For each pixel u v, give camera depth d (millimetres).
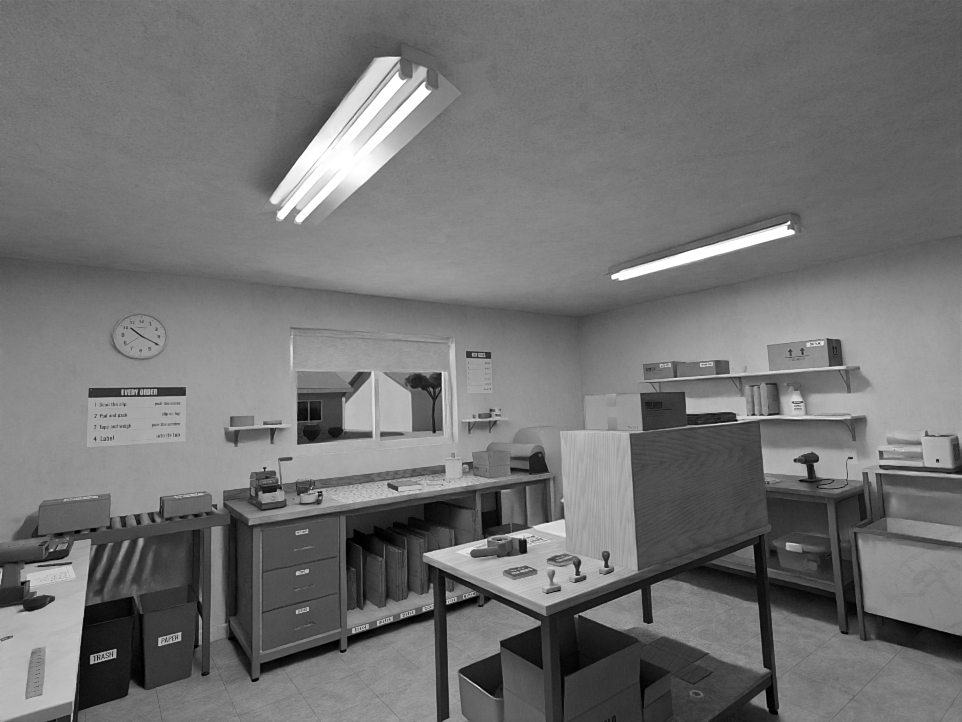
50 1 1158
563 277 3906
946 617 2753
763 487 2465
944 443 3011
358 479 4024
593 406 2180
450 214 2536
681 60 1442
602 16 1265
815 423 3812
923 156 2094
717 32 1336
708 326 4510
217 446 3486
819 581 3238
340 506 3167
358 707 2544
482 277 3814
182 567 3299
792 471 3931
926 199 2571
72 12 1192
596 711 1729
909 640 3015
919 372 3332
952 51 1446
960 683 2558
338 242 2897
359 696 2641
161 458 3288
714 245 3070
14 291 2943
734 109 1698
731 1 1233
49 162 1880
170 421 3335
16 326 2933
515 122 1728
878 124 1828
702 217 2710
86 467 3059
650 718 1975
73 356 3073
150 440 3260
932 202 2616
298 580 3005
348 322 4134
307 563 3044
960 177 2317
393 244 2968
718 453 2256
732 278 4148
